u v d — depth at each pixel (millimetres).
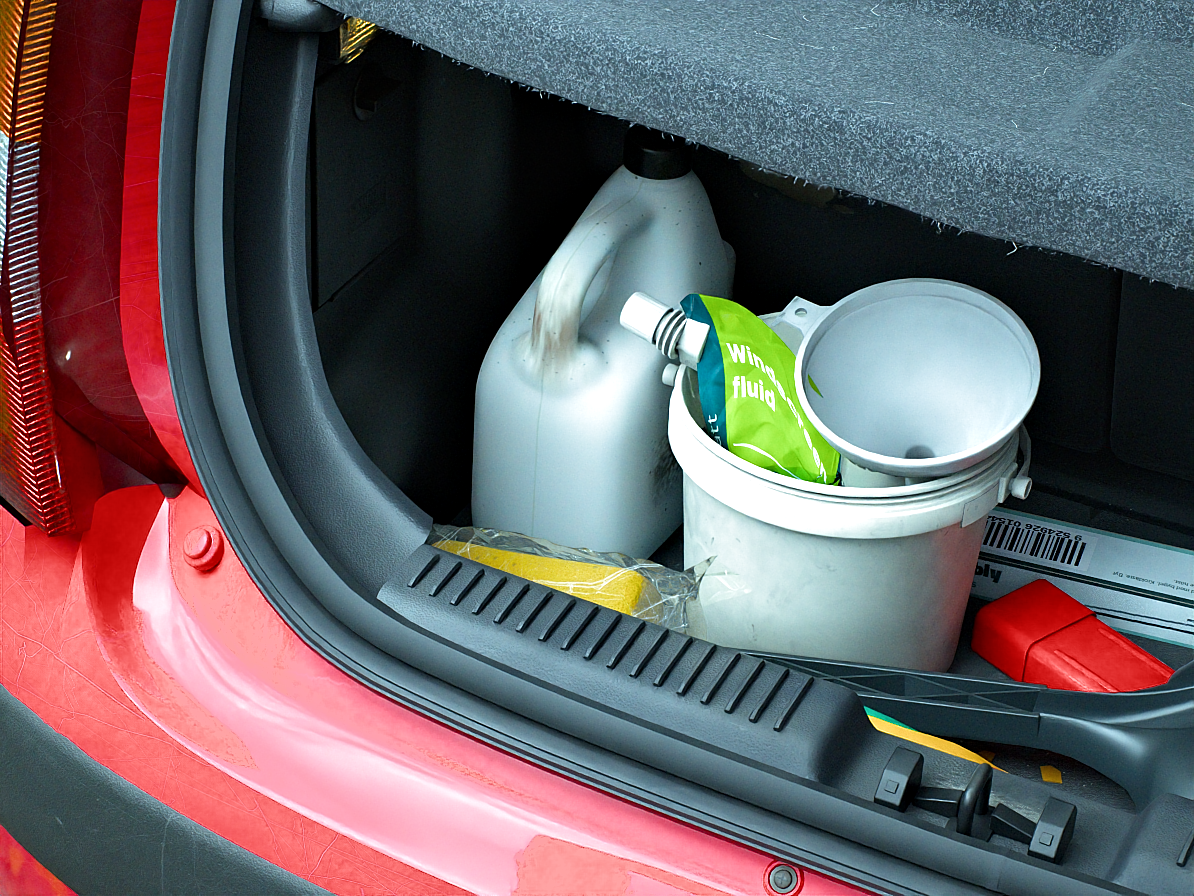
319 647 1616
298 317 1703
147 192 1704
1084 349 2009
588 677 1573
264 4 1682
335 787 1614
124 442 1722
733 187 2040
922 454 1870
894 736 1578
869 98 1503
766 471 1761
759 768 1528
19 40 1634
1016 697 1794
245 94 1688
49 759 1715
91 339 1685
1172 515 2082
